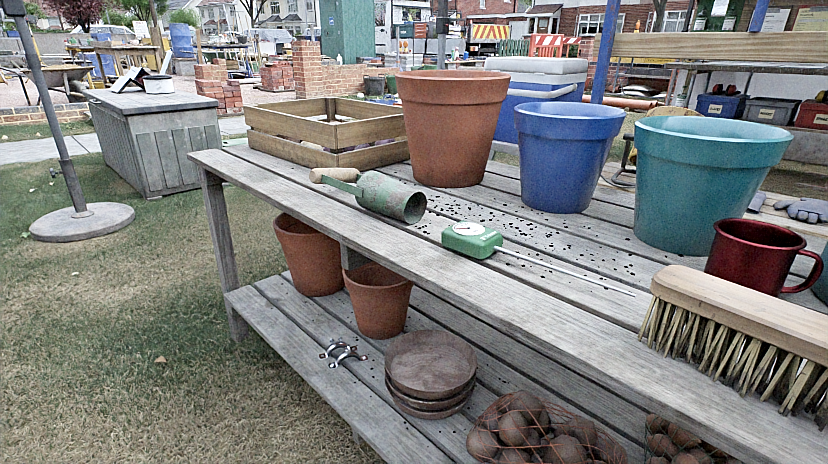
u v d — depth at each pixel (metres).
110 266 1.868
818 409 0.376
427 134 0.864
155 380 1.241
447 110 0.823
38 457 1.016
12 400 1.169
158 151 2.572
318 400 1.189
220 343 1.395
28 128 4.574
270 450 1.044
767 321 0.355
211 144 2.762
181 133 2.622
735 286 0.405
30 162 3.404
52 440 1.058
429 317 1.217
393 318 1.082
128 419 1.114
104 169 3.212
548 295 0.533
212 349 1.375
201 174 1.183
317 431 1.089
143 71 2.974
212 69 5.844
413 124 0.879
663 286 0.412
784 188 2.898
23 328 1.451
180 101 2.600
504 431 0.752
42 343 1.383
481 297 0.528
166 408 1.141
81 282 1.750
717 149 0.543
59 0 17.038
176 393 1.201
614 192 0.896
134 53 6.013
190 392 1.206
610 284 0.558
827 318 0.359
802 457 0.327
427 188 0.914
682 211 0.604
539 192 0.779
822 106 2.779
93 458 1.015
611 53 1.363
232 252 1.294
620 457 0.744
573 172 0.737
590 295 0.533
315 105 1.348
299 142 1.163
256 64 11.744
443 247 0.671
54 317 1.527
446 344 1.003
